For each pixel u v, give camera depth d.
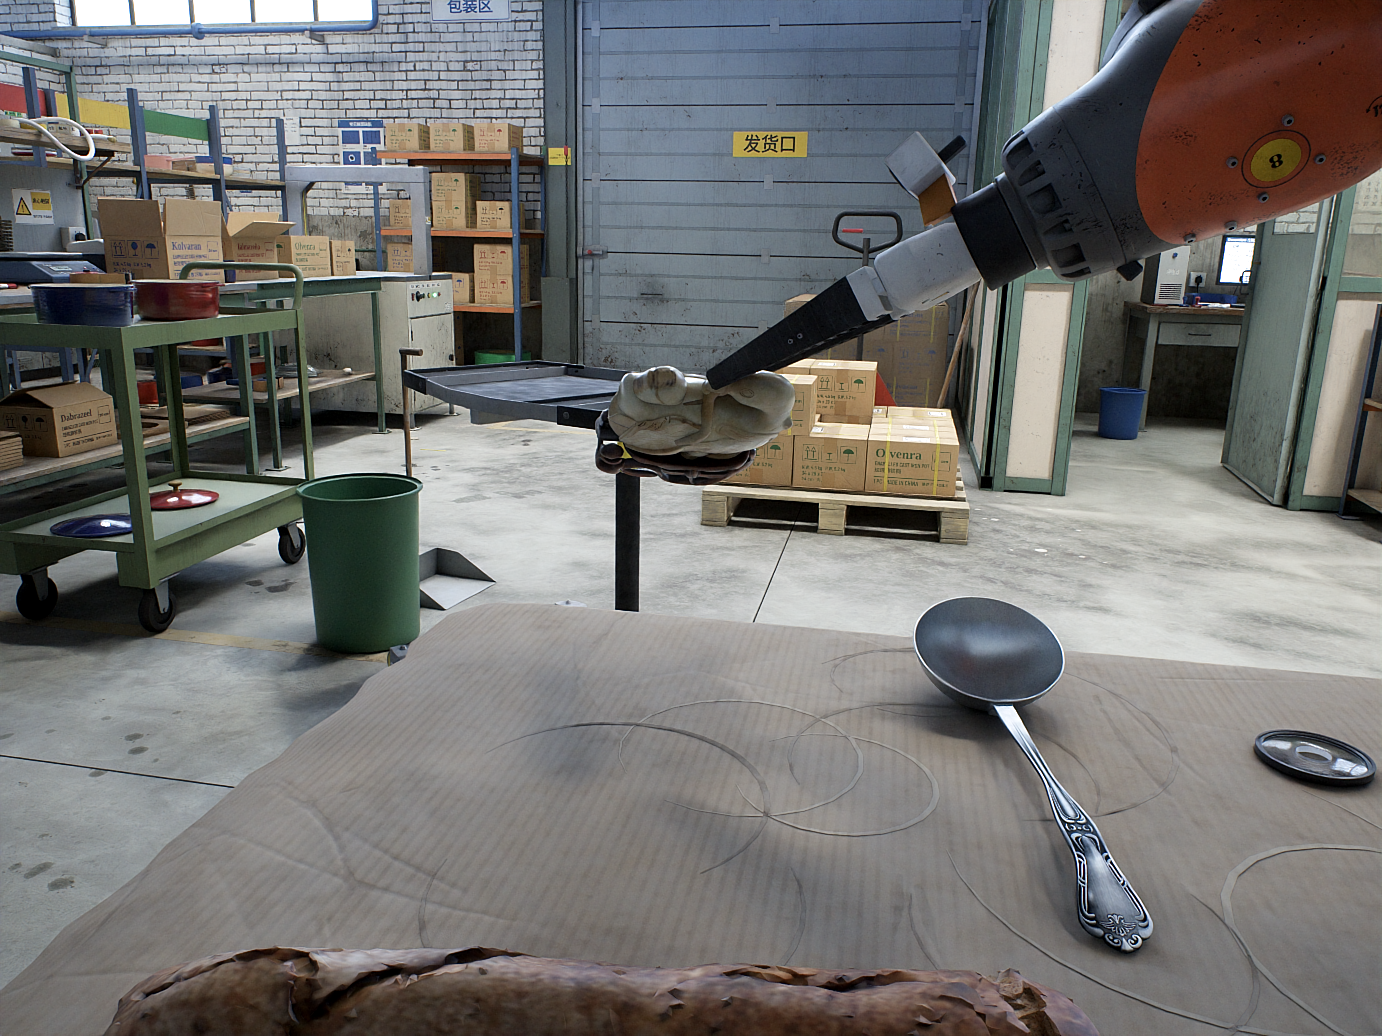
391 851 0.496
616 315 7.457
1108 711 0.665
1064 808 0.510
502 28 7.217
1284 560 3.708
